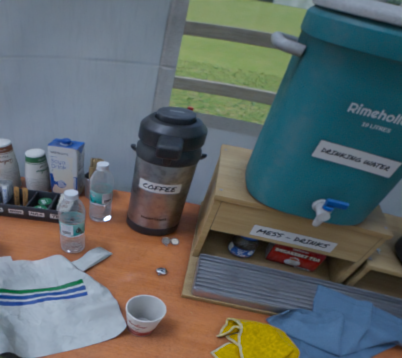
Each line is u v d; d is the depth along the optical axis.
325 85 0.451
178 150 0.652
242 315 0.816
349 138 0.500
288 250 0.862
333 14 0.381
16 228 0.966
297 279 0.867
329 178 0.577
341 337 0.766
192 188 1.124
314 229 0.726
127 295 0.835
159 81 0.821
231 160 0.816
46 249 0.918
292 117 0.528
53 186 1.055
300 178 0.599
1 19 0.740
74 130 1.019
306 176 0.591
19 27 0.753
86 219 1.002
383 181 0.556
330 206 0.593
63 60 0.819
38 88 0.908
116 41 0.747
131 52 0.766
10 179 1.043
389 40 0.358
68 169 0.977
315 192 0.613
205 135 0.705
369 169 0.536
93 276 0.866
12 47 0.806
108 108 0.926
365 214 0.644
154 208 0.874
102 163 0.840
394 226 0.879
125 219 1.011
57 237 0.948
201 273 0.840
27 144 1.101
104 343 0.751
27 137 1.075
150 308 0.755
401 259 0.765
